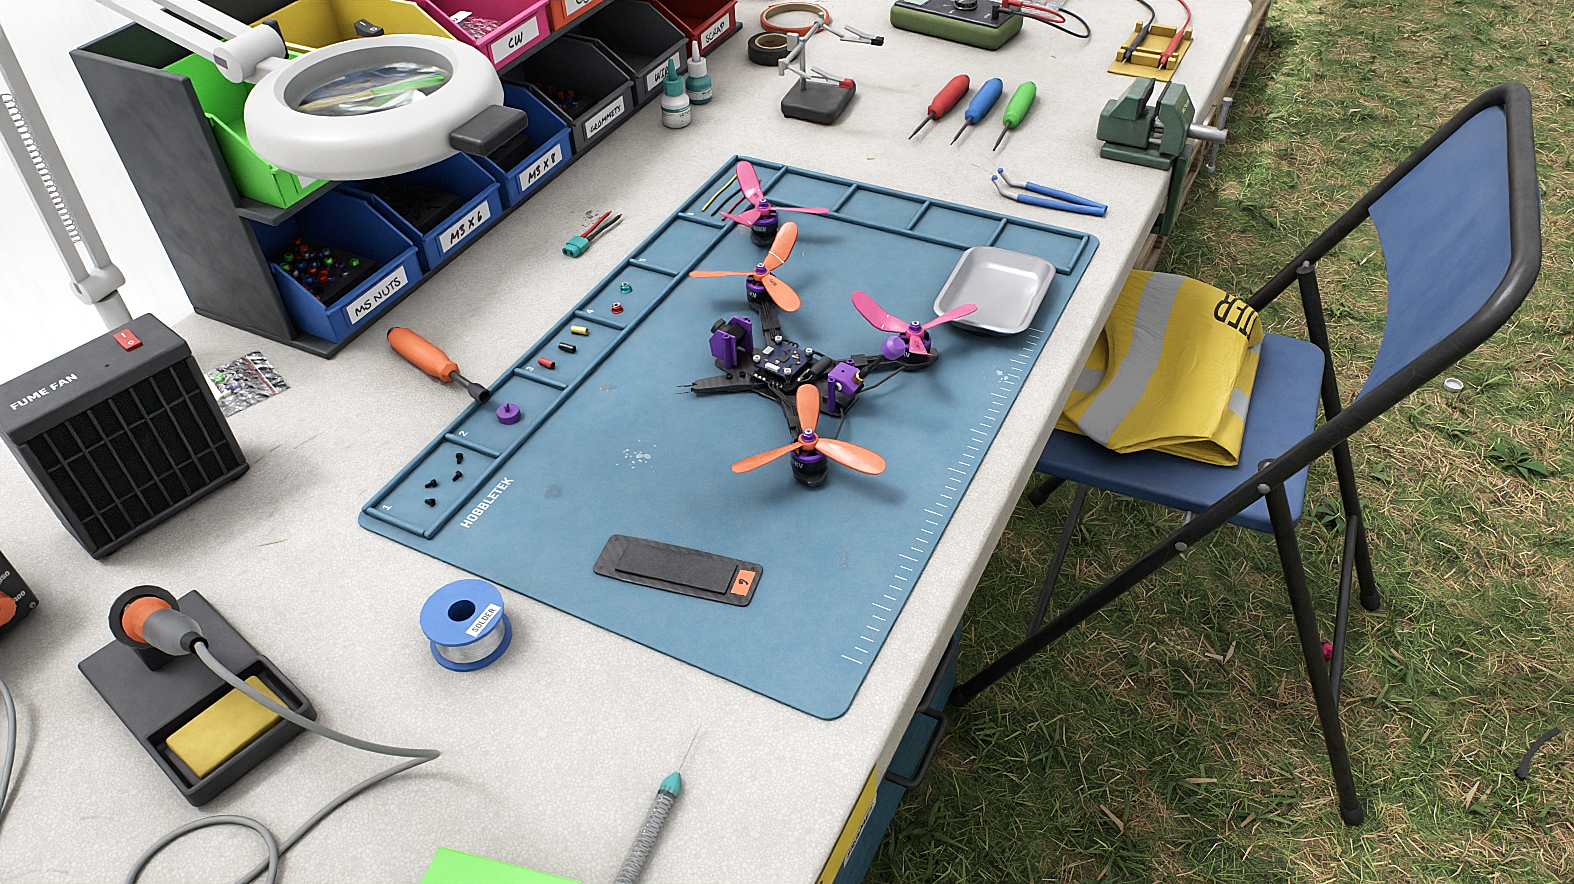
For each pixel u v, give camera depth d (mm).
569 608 759
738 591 762
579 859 631
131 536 815
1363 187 2500
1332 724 1309
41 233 949
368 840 644
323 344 977
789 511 818
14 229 928
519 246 1094
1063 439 1286
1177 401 1262
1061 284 1011
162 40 919
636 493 837
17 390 746
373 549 809
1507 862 1366
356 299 978
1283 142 2659
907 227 1078
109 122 894
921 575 773
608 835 641
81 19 926
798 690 704
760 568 776
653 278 1041
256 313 978
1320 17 3163
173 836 647
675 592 764
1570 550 1719
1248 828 1410
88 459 766
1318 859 1377
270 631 758
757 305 989
